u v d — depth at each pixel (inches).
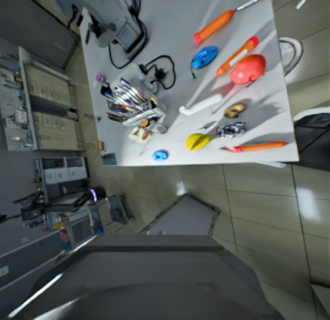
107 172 89.42
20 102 86.32
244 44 10.67
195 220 31.94
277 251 33.58
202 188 45.12
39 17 78.33
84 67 94.19
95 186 105.38
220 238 42.97
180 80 15.94
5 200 79.69
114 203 76.33
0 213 77.28
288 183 30.79
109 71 25.67
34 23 81.43
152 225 25.74
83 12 29.82
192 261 2.04
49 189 97.88
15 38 90.06
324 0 24.69
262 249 35.66
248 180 35.98
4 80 86.70
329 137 22.30
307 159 24.24
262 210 34.68
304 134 23.60
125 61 22.21
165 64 17.08
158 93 18.37
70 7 14.19
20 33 86.93
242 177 36.85
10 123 86.12
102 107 29.04
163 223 27.44
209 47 13.05
